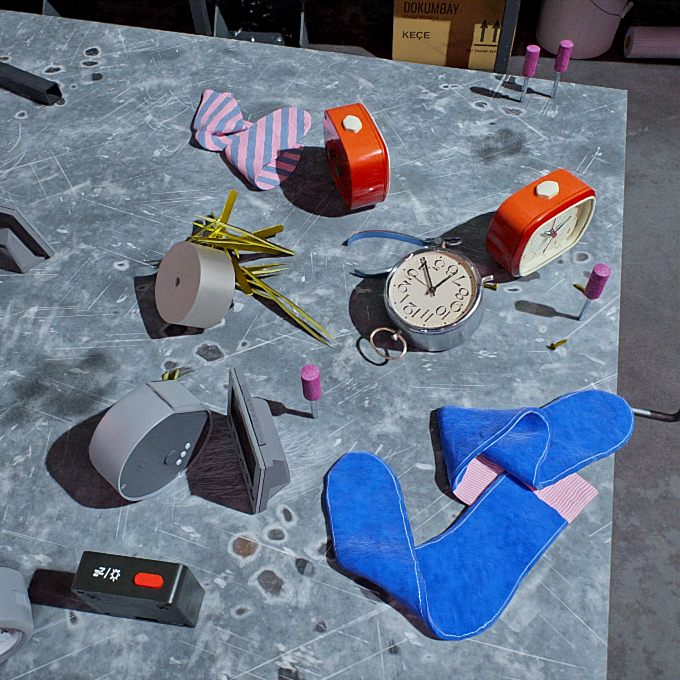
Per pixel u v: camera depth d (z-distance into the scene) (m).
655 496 1.431
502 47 2.093
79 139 0.904
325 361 0.689
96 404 0.666
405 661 0.526
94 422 0.655
